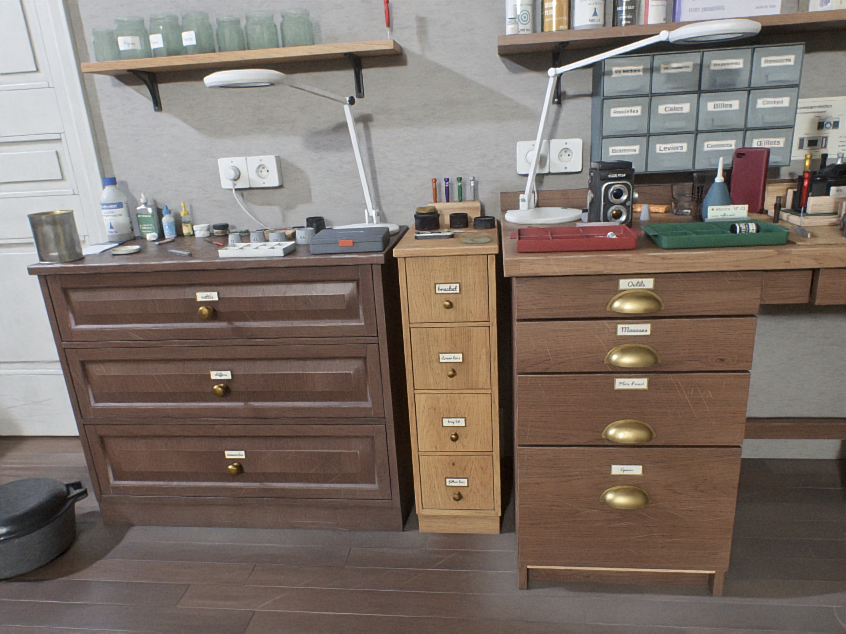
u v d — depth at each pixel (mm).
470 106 1591
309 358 1452
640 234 1101
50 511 1515
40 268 1434
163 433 1560
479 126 1604
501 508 1650
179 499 1619
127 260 1433
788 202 1297
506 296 1742
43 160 1887
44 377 2131
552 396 1182
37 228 1419
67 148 1862
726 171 1572
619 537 1264
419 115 1612
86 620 1347
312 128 1654
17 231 1966
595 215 1272
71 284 1455
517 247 1113
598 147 1465
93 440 1591
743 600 1294
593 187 1276
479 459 1479
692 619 1253
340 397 1477
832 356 1692
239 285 1416
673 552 1261
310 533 1594
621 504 1210
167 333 1468
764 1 1366
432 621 1288
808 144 1529
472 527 1549
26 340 2098
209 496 1610
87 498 1814
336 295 1390
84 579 1475
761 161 1321
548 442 1214
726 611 1268
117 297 1456
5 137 1873
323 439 1522
